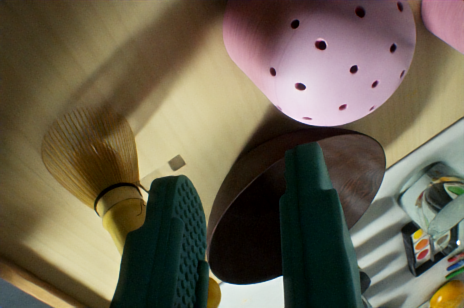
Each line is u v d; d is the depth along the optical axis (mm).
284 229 144
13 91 300
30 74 298
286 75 298
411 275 881
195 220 182
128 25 308
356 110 314
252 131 428
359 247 694
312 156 161
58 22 286
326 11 281
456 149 642
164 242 154
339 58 285
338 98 300
